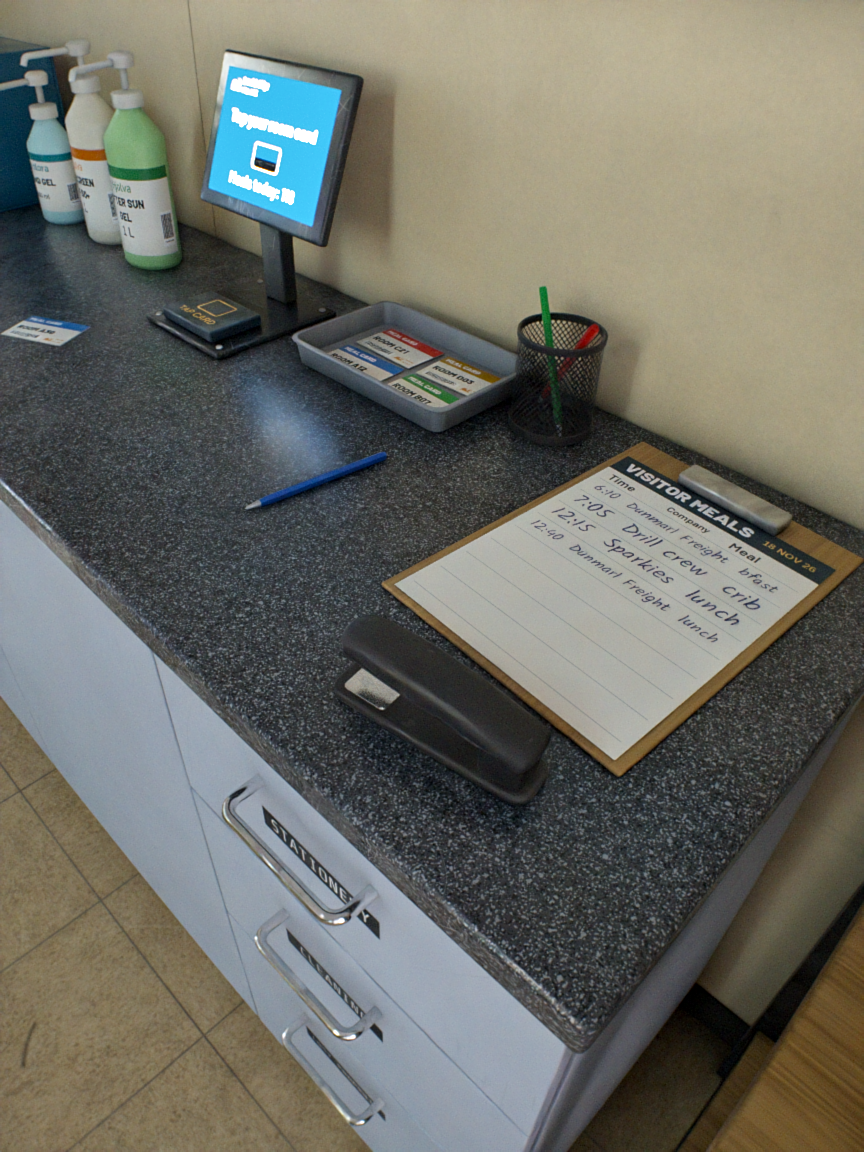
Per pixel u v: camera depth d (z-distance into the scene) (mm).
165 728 725
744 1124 372
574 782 493
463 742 504
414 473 736
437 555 645
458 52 763
